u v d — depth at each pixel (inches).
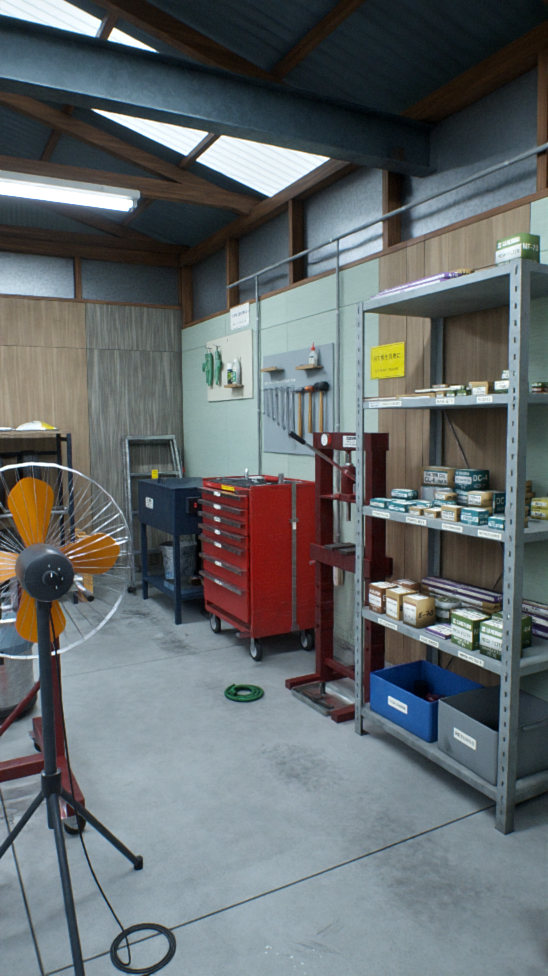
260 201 173.51
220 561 150.72
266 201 163.93
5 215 195.90
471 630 87.26
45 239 199.06
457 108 108.94
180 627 169.54
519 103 98.90
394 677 111.03
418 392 108.21
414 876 74.90
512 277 76.72
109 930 67.12
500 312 100.53
